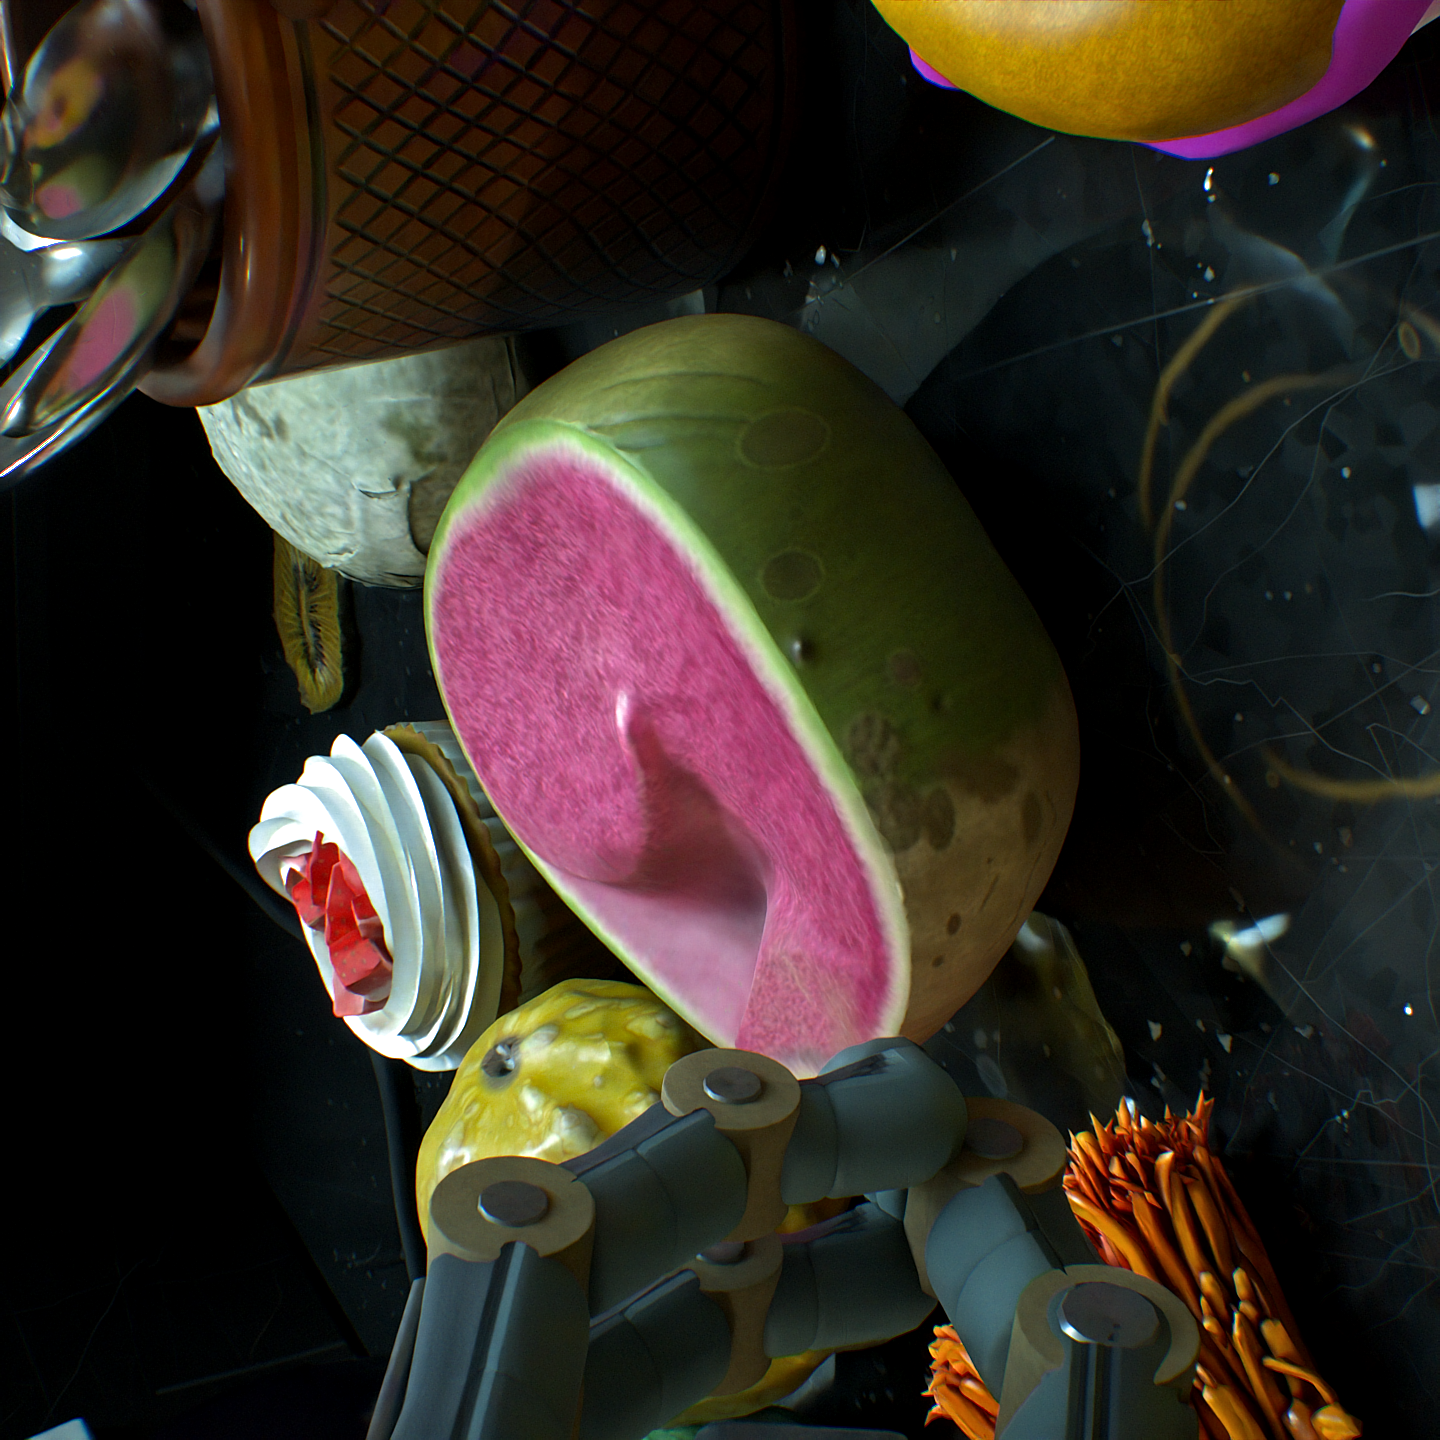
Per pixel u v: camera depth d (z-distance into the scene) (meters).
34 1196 0.663
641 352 0.293
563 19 0.306
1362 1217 0.301
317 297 0.306
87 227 0.279
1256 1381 0.299
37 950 0.635
